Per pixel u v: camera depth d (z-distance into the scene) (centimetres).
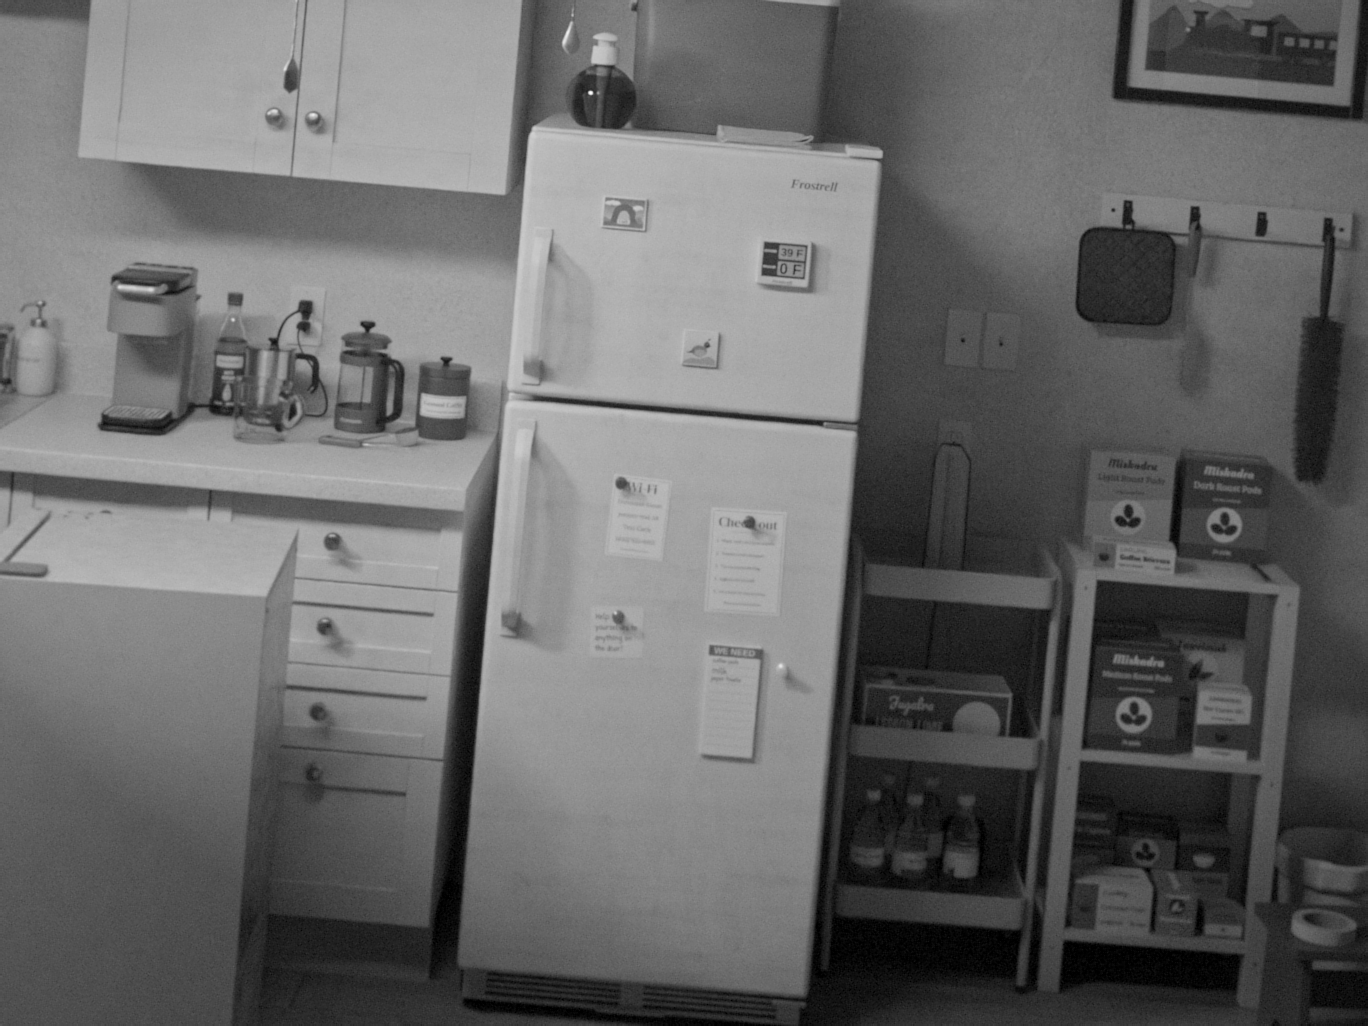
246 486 448.9
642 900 443.0
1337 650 512.4
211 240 510.6
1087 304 505.9
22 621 380.8
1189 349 506.2
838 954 490.6
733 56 471.7
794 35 472.3
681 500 442.9
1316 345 505.2
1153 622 507.6
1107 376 511.9
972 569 503.8
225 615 383.1
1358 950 450.7
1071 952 502.1
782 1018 449.0
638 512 442.8
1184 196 511.9
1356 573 512.4
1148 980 490.6
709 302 442.8
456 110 479.5
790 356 443.0
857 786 511.8
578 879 442.9
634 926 443.0
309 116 475.4
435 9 479.5
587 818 442.9
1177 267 512.0
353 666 453.1
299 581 453.0
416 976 459.6
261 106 478.5
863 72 511.4
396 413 491.2
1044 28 511.7
